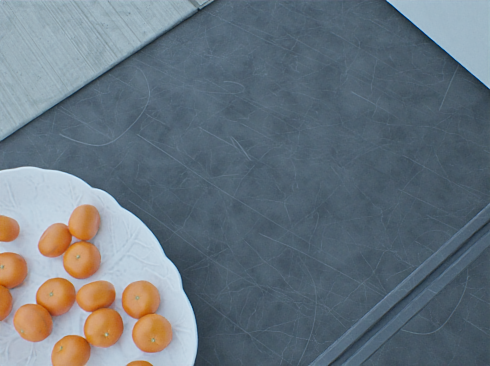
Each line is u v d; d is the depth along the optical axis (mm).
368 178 845
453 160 856
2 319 710
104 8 952
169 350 722
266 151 862
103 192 764
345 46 938
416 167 852
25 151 861
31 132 874
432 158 858
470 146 866
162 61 926
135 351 724
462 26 855
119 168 850
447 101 897
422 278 555
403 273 788
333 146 865
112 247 777
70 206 795
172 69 920
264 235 809
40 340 701
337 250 801
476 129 877
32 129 876
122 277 761
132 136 871
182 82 910
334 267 791
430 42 941
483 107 893
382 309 543
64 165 852
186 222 817
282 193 835
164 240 806
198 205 827
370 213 823
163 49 935
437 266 560
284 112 889
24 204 800
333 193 835
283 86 907
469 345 750
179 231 811
